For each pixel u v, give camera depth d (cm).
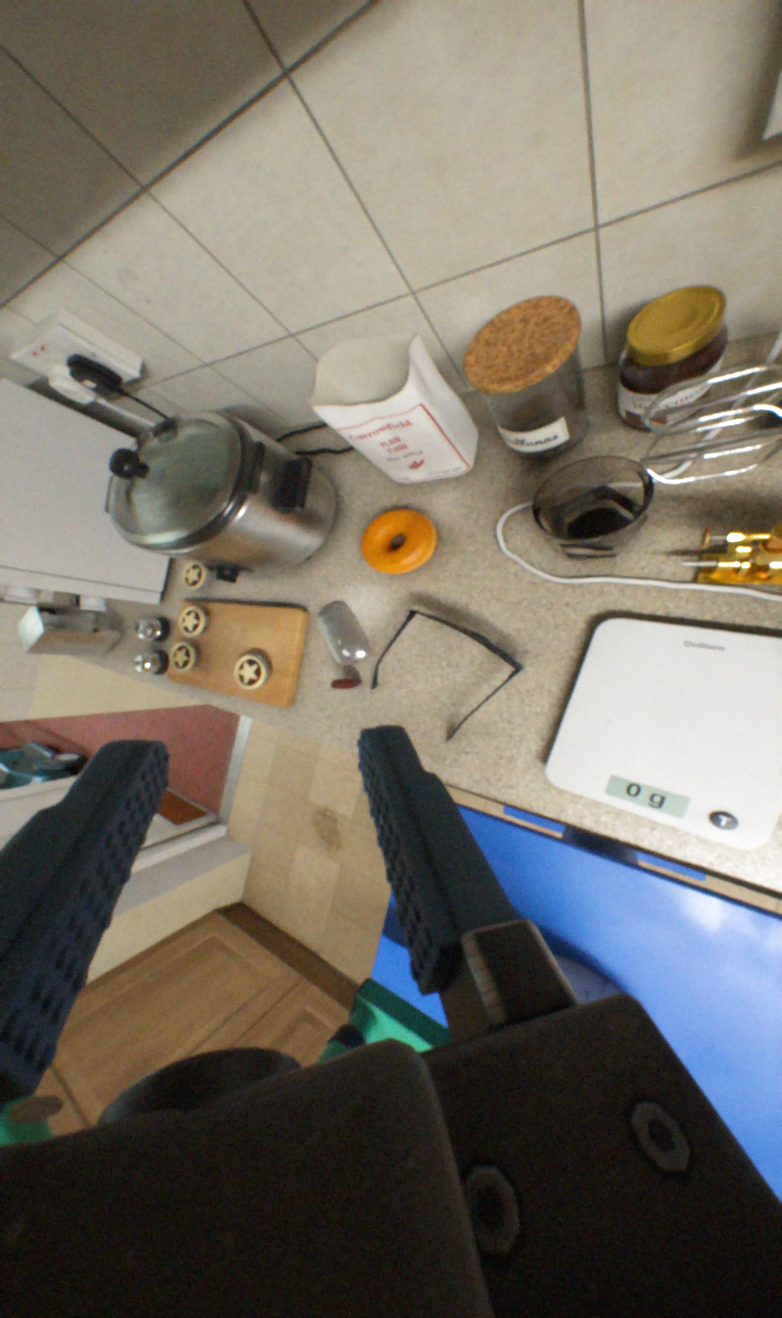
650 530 37.2
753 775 31.1
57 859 5.4
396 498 51.5
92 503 62.1
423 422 36.8
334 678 54.6
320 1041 126.8
